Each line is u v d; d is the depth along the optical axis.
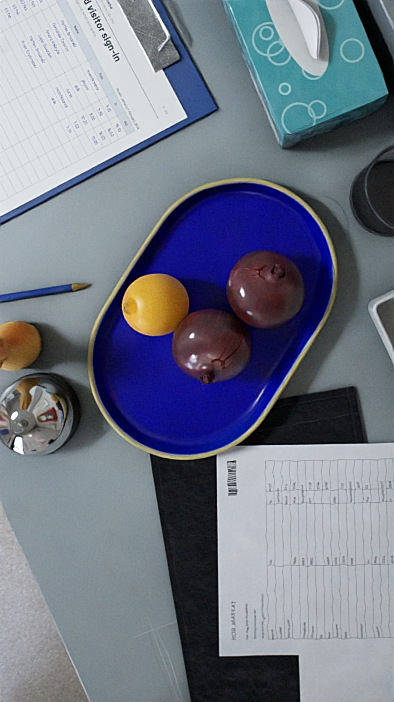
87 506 0.609
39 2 0.617
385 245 0.616
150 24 0.615
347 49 0.555
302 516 0.603
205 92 0.616
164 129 0.615
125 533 0.608
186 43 0.622
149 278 0.557
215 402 0.600
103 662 0.605
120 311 0.603
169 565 0.602
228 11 0.578
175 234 0.608
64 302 0.615
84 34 0.616
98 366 0.595
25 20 0.617
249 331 0.603
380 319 0.611
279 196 0.603
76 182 0.614
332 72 0.554
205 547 0.603
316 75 0.554
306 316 0.603
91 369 0.588
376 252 0.616
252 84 0.620
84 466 0.610
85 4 0.617
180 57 0.617
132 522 0.608
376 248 0.616
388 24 0.548
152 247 0.600
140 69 0.615
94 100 0.615
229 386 0.600
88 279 0.615
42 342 0.613
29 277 0.615
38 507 0.609
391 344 0.579
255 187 0.602
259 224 0.608
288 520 0.603
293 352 0.596
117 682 0.604
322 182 0.618
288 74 0.555
